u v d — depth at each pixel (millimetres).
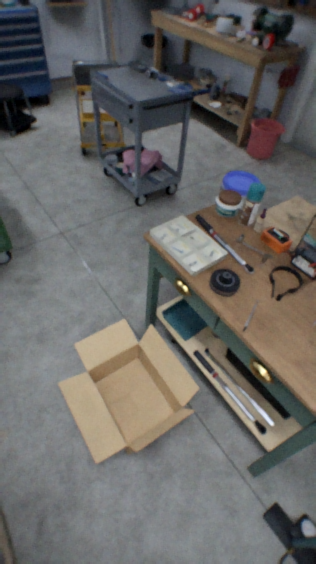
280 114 3593
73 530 1290
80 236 2434
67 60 4124
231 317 1054
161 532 1303
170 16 3546
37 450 1470
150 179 2709
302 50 3056
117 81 2248
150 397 1658
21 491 1365
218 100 3820
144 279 2189
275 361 958
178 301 1737
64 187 2840
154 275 1448
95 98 2441
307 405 885
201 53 4146
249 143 3370
